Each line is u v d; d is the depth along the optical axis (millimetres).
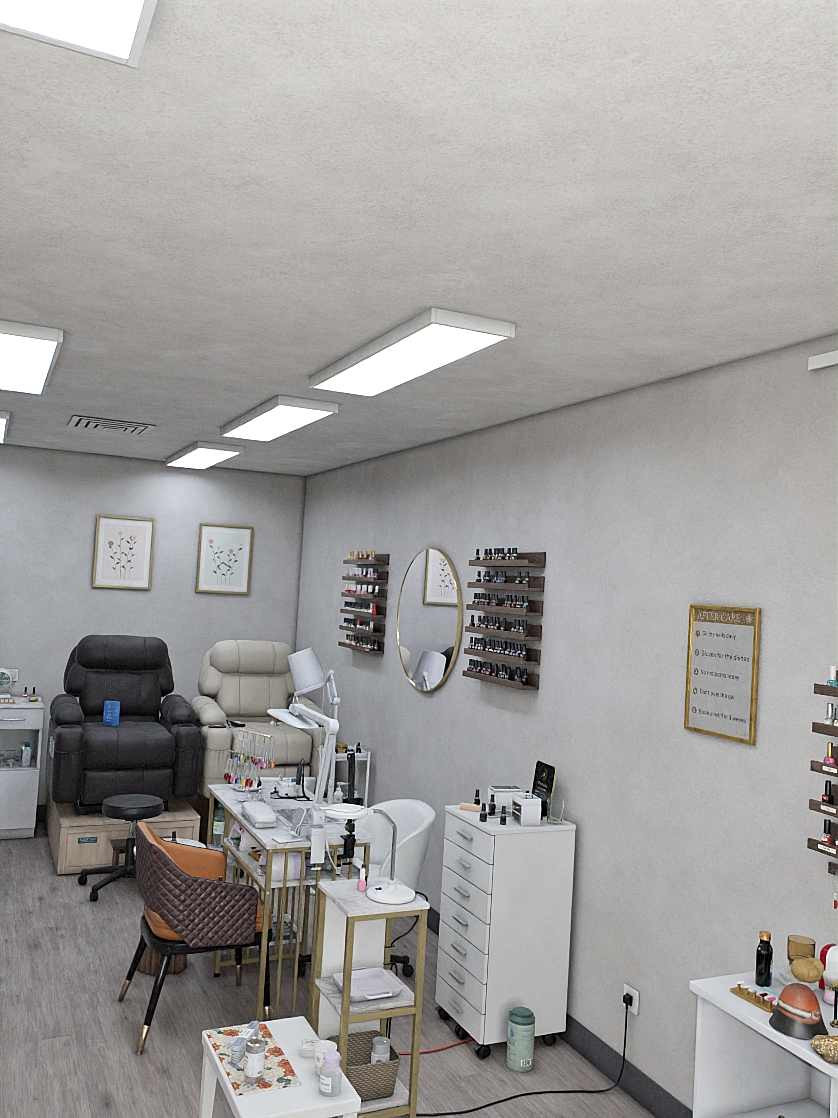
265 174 1994
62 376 4233
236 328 3237
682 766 3390
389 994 3103
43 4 1372
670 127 1700
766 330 2904
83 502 6964
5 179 2105
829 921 2779
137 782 5866
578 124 1707
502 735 4554
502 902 3759
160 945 3716
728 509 3265
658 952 3442
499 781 4551
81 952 4543
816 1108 2725
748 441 3201
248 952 4416
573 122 1701
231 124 1784
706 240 2215
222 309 3018
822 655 2862
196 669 7306
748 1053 2688
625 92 1592
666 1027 3379
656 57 1486
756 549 3134
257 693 6759
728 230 2149
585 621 3991
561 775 4078
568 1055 3806
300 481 7668
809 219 2065
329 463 6757
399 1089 3174
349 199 2096
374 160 1898
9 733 6737
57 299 3020
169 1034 3788
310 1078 2849
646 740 3579
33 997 4048
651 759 3546
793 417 3029
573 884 3946
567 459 4200
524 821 3839
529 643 4386
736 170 1853
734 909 3119
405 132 1774
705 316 2797
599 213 2094
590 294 2654
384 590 5987
